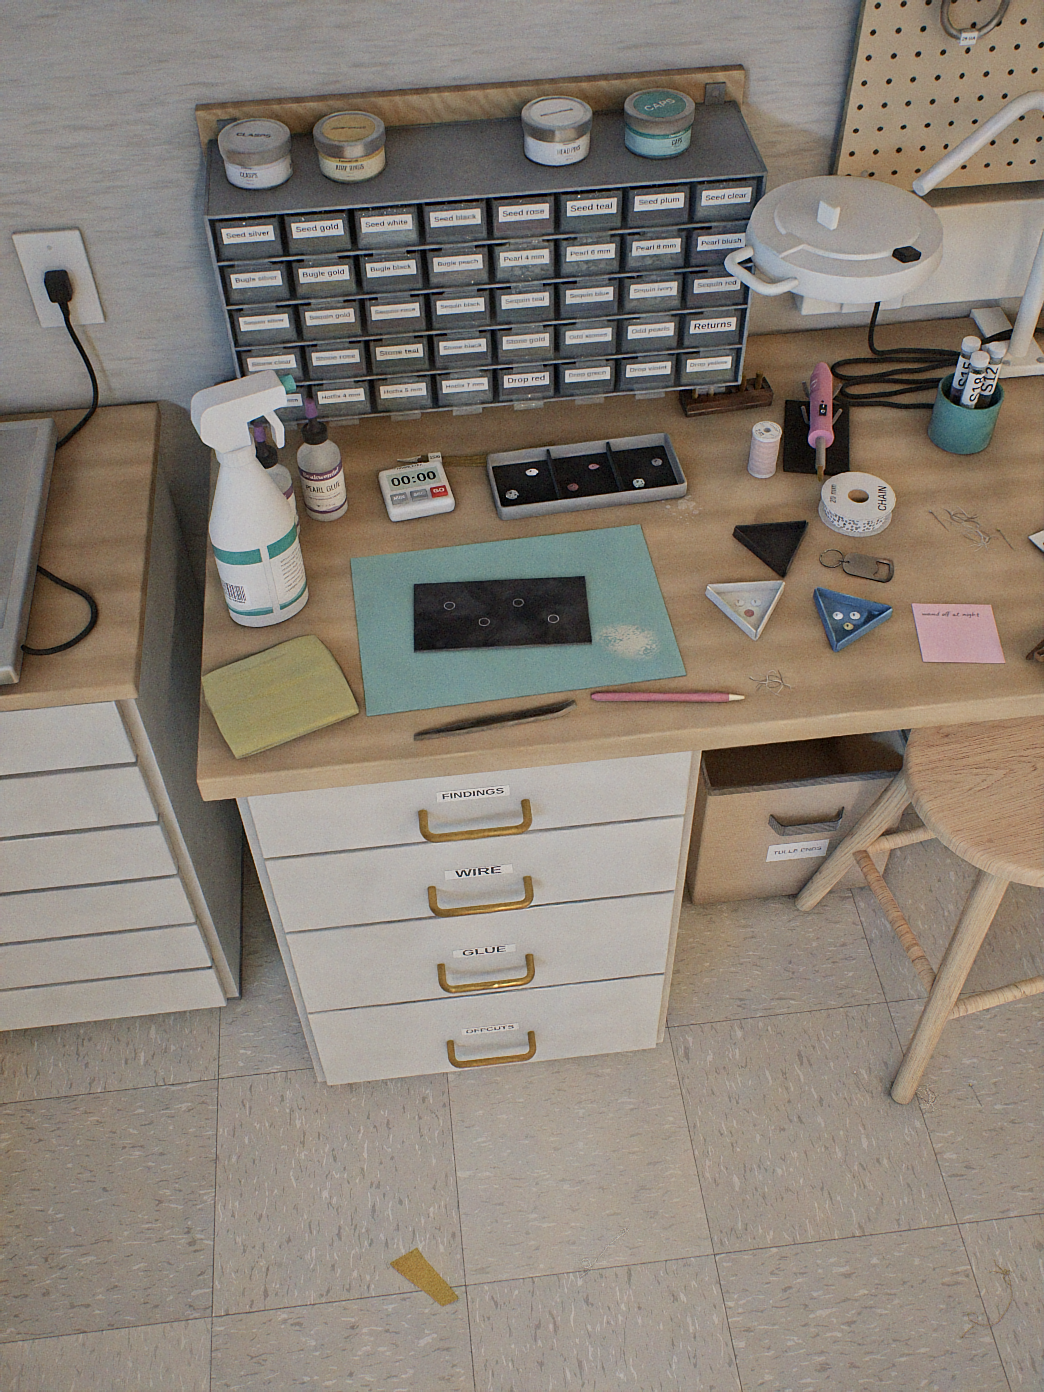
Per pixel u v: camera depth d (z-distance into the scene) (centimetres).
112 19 131.0
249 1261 170.3
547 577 138.5
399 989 159.6
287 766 123.9
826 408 147.0
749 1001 191.7
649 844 142.8
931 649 131.3
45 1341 164.7
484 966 157.8
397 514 143.4
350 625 135.0
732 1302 166.0
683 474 145.8
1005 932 198.0
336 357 143.6
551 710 127.3
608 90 140.0
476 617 134.6
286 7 131.9
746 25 138.2
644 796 136.3
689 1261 169.2
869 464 149.0
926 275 123.5
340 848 137.1
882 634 132.9
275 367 143.7
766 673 129.9
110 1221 173.8
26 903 159.9
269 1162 178.3
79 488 152.1
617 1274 168.4
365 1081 185.2
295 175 134.6
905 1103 181.4
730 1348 162.7
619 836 141.1
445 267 137.1
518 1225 172.5
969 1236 170.5
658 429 153.5
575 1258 169.7
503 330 148.3
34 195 143.2
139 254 149.5
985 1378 160.0
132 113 137.9
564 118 132.7
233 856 192.2
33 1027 191.4
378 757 124.4
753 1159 177.3
